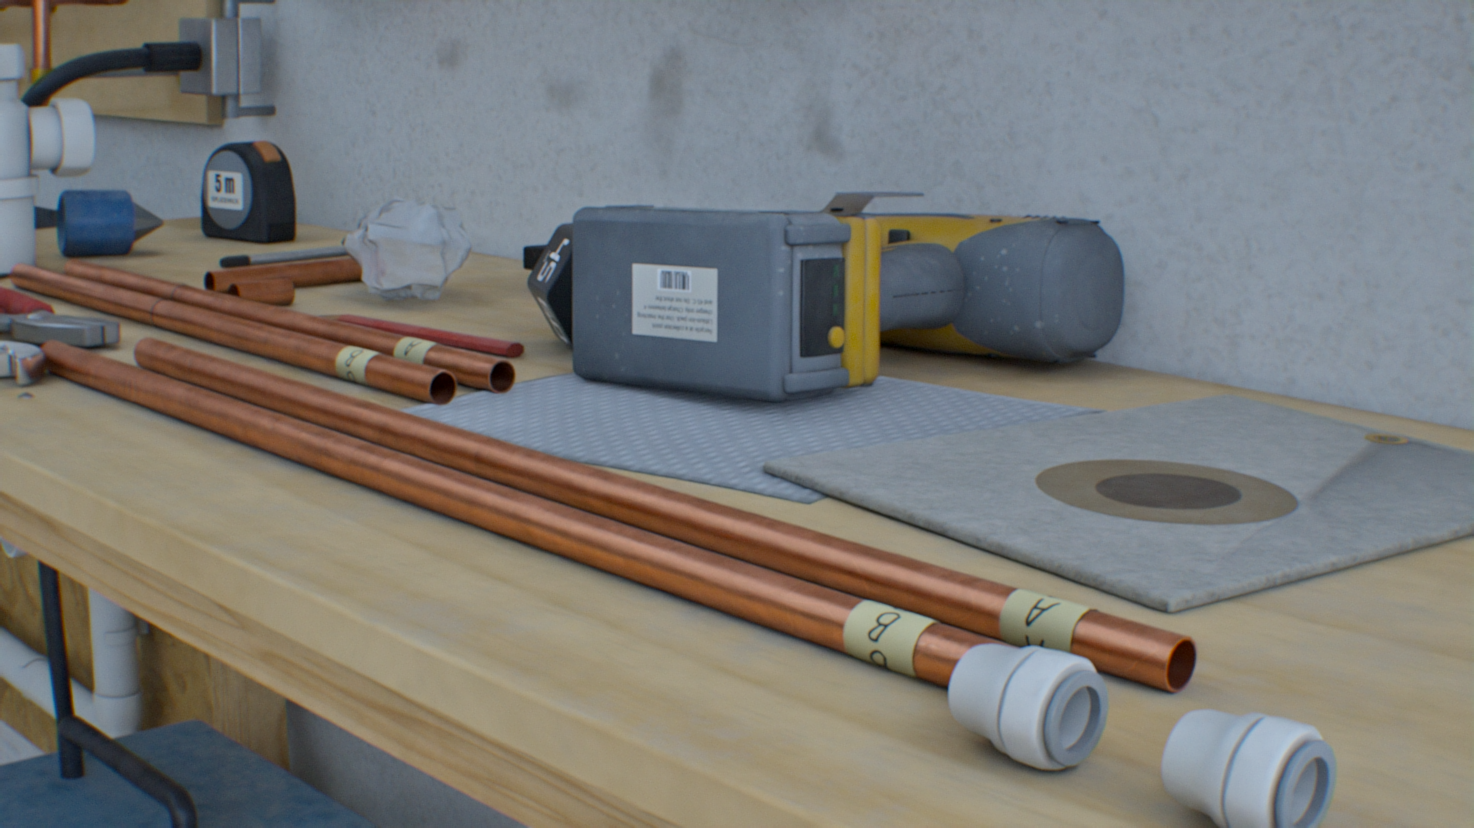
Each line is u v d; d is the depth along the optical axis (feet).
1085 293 2.959
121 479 2.224
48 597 4.891
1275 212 2.915
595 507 2.100
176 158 5.497
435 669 1.664
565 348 3.158
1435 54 2.680
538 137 4.228
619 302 2.772
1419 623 1.778
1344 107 2.803
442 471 2.104
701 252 2.654
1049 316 2.930
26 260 3.898
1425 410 2.766
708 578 1.778
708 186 3.847
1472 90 2.645
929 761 1.436
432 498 2.092
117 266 4.067
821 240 2.604
